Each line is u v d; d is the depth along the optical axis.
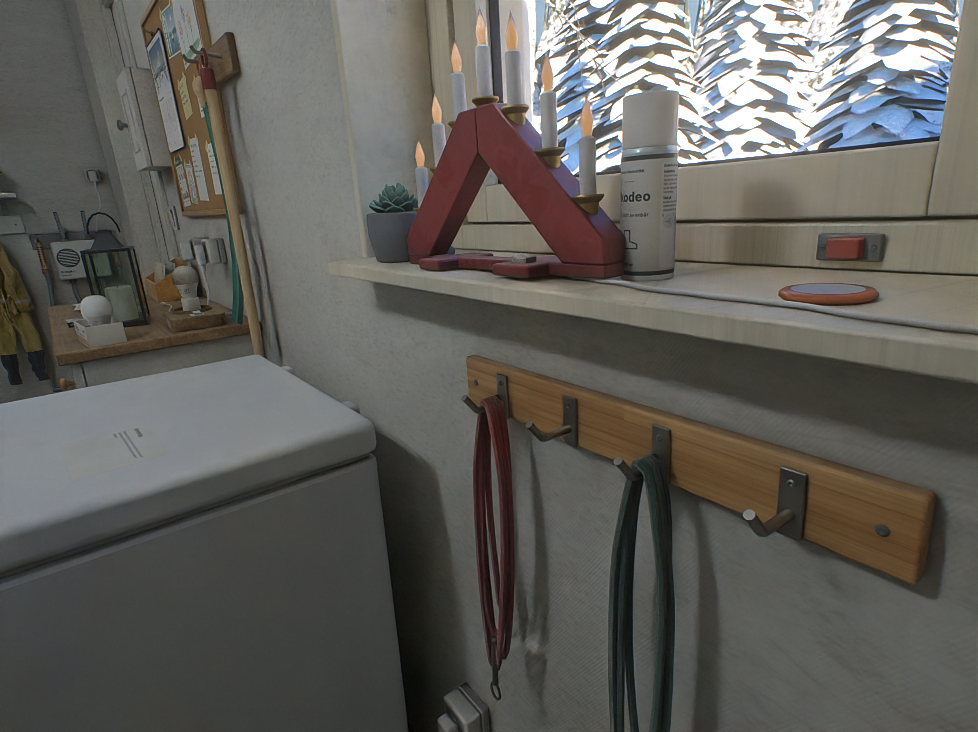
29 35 3.086
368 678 0.899
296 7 0.934
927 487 0.365
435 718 1.117
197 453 0.744
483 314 0.704
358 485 0.823
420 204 0.729
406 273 0.687
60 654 0.648
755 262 0.555
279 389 0.983
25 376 3.333
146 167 1.914
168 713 0.729
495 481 0.764
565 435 0.600
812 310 0.354
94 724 0.682
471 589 0.885
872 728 0.429
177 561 0.699
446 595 0.962
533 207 0.554
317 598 0.820
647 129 0.474
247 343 1.509
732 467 0.453
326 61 0.892
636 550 0.580
